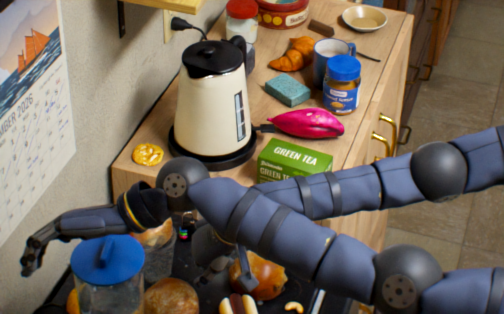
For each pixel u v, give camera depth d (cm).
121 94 195.8
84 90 178.5
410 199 149.4
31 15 152.9
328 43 218.0
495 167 147.1
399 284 116.0
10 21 147.1
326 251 120.5
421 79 340.6
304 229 121.8
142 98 207.3
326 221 183.8
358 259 118.8
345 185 147.5
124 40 191.6
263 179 189.5
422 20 308.0
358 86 206.9
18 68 152.4
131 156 197.2
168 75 219.9
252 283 144.8
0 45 145.7
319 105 212.8
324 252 120.4
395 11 246.5
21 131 157.5
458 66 388.0
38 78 159.4
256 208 123.4
